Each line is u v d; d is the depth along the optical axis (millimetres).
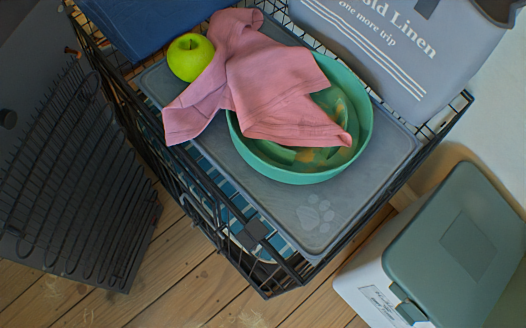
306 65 530
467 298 573
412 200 987
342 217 488
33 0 272
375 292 723
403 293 581
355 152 508
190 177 555
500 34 344
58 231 469
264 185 496
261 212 479
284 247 961
